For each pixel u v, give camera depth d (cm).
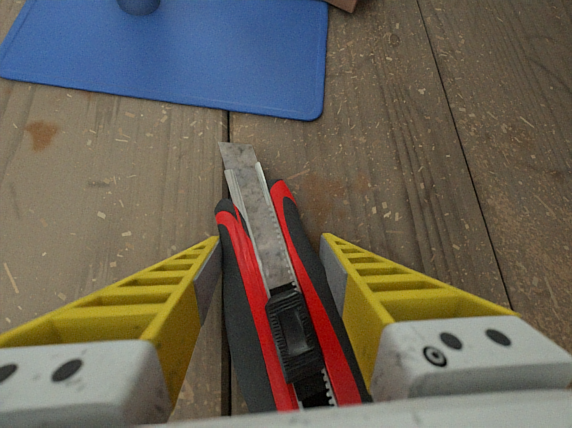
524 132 16.7
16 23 14.5
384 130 15.5
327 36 17.3
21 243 11.4
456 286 13.1
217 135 14.1
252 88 15.0
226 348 11.3
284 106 14.9
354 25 17.9
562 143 16.8
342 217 13.5
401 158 15.1
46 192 12.2
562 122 17.4
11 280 10.9
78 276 11.2
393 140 15.4
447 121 16.3
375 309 5.8
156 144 13.5
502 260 14.0
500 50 18.9
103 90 13.9
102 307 5.8
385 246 13.3
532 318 13.0
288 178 13.8
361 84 16.4
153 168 13.1
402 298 6.3
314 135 14.9
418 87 16.9
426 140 15.7
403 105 16.3
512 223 14.6
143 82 14.3
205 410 10.3
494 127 16.6
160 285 6.8
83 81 13.9
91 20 15.2
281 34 16.6
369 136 15.3
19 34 14.3
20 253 11.3
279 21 16.9
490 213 14.7
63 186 12.3
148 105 14.2
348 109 15.7
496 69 18.2
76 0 15.5
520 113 17.2
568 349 12.8
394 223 13.8
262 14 16.9
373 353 5.9
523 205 15.0
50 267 11.2
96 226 12.0
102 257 11.6
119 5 15.4
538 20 20.4
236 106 14.5
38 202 12.0
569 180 16.0
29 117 13.2
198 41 15.6
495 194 15.0
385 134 15.5
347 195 13.9
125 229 12.1
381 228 13.6
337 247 9.8
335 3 17.6
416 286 7.4
